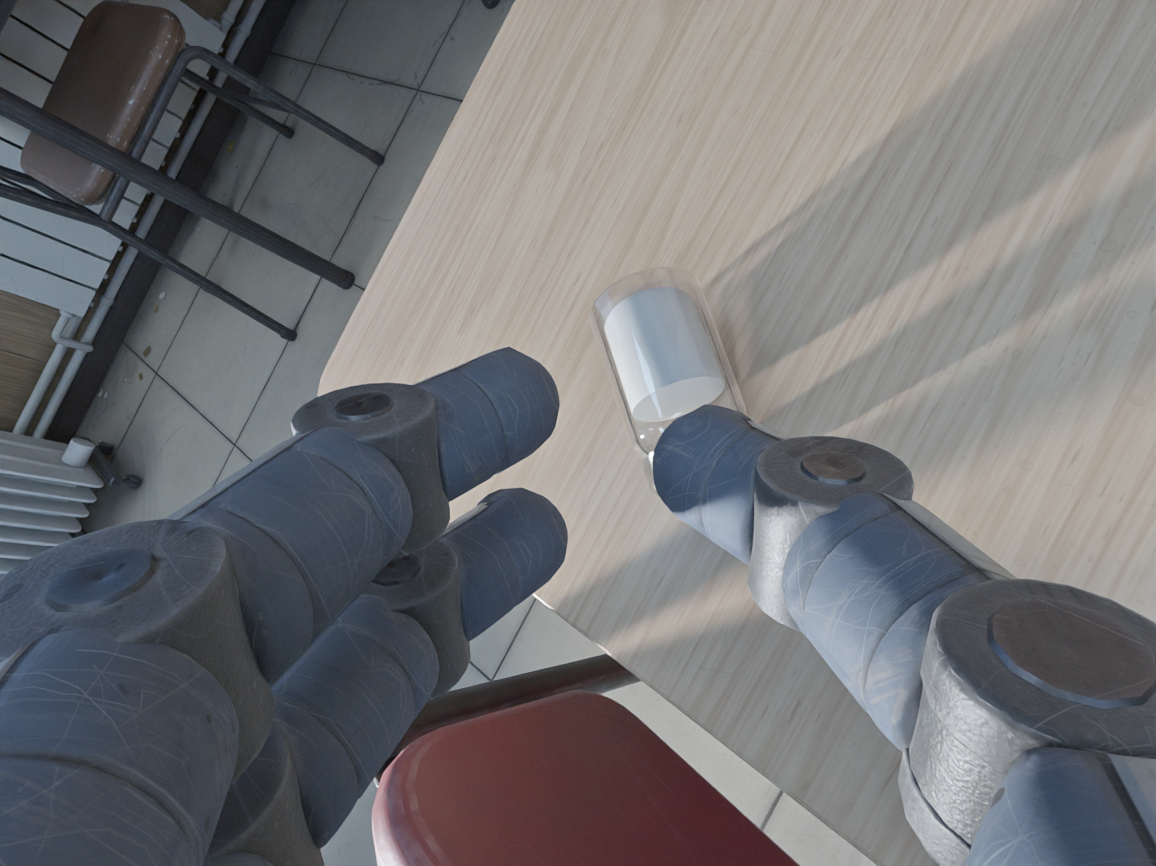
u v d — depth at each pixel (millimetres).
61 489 1733
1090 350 213
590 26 349
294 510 68
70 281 1820
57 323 1870
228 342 1797
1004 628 62
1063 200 226
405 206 1579
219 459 1698
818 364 252
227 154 2025
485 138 367
